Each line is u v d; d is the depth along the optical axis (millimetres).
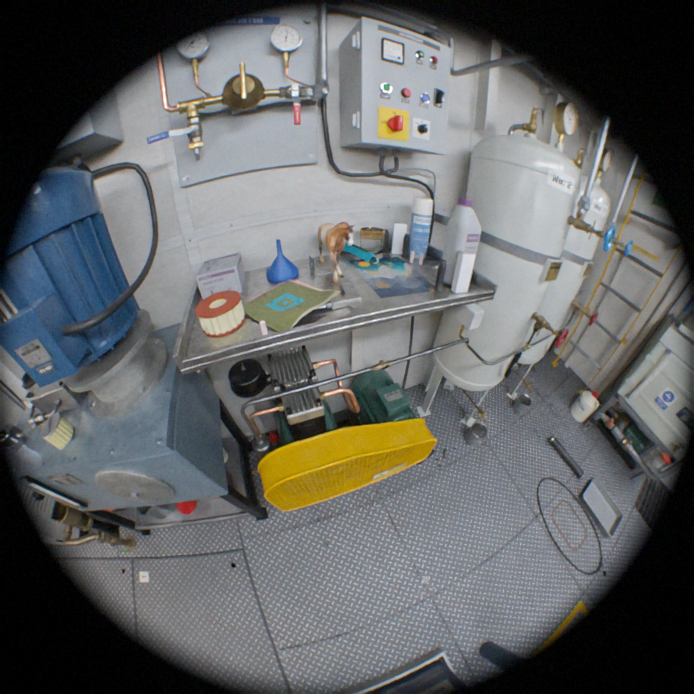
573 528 693
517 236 534
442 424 1290
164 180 406
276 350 865
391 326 1084
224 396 988
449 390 1468
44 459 266
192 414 580
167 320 670
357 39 229
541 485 927
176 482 490
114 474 367
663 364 579
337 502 993
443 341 994
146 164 352
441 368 1049
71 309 255
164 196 435
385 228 758
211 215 533
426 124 395
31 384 342
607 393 1208
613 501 680
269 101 363
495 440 1180
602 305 1124
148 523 724
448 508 936
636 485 714
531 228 495
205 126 351
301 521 919
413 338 1197
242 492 929
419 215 637
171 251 544
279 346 431
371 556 798
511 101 466
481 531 822
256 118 386
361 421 1169
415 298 539
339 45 289
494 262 632
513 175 435
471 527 847
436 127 422
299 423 701
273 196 569
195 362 380
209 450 617
